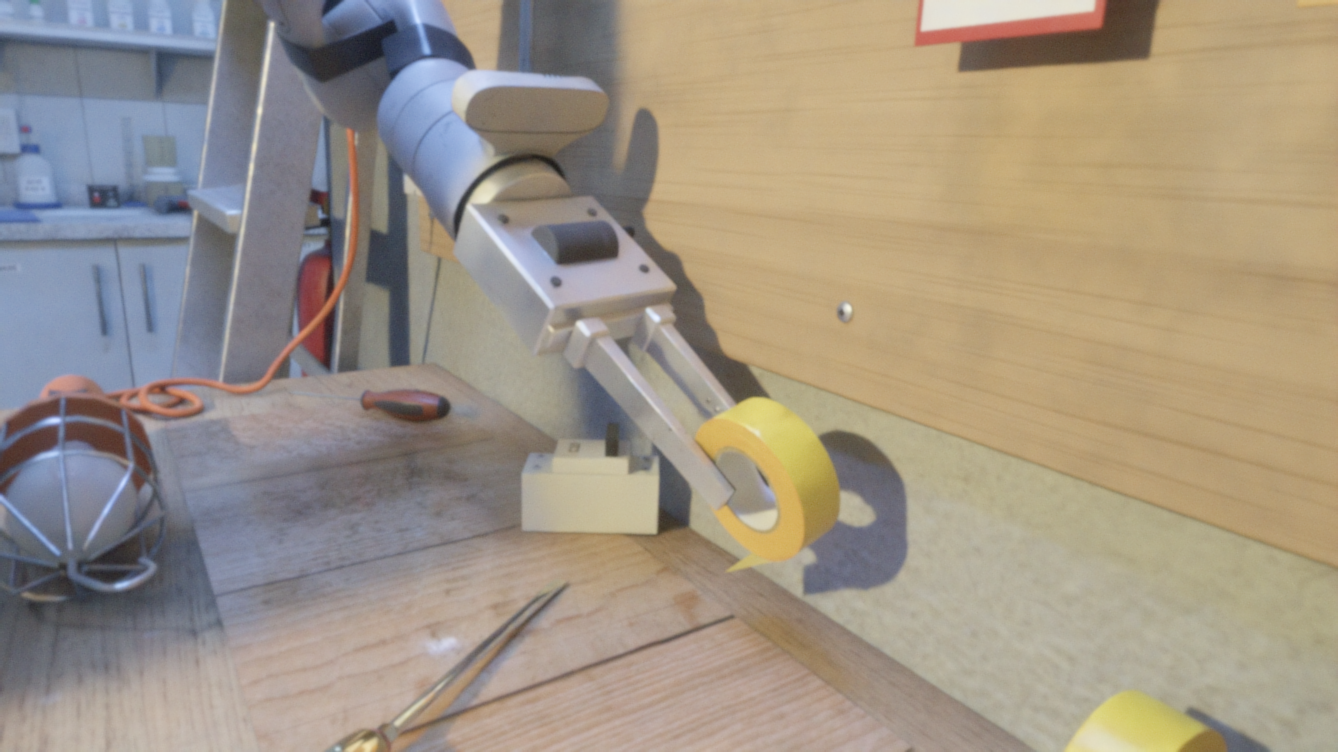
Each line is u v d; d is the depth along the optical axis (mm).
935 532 369
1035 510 327
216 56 1072
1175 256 262
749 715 350
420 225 856
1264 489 249
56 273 1959
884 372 365
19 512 407
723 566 479
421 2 513
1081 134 282
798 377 411
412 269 938
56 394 483
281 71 782
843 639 410
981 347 323
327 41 502
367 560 467
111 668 367
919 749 335
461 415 725
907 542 383
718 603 439
